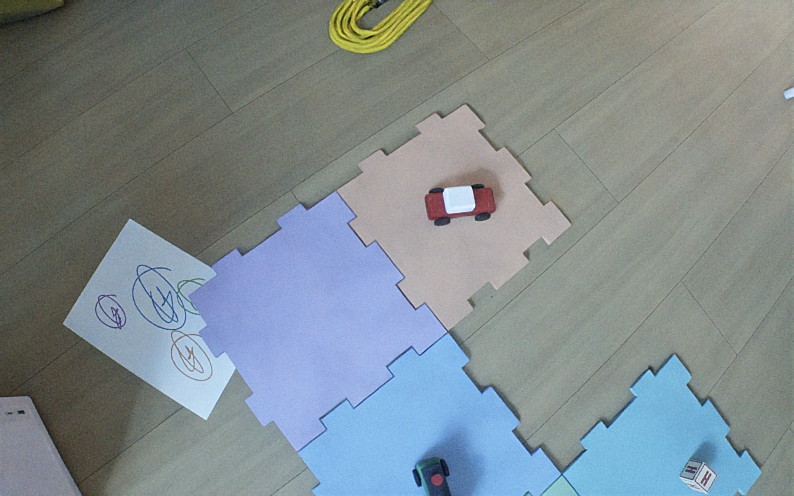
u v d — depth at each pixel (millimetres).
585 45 935
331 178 795
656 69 940
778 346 787
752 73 977
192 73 829
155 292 714
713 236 838
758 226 856
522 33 925
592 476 685
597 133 873
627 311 778
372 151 816
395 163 803
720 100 938
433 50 890
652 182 856
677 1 1014
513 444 691
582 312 770
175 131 794
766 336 790
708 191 865
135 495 625
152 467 640
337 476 656
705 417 727
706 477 659
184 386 679
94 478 624
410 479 664
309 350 704
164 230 743
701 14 1012
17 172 745
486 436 691
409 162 806
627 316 775
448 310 741
